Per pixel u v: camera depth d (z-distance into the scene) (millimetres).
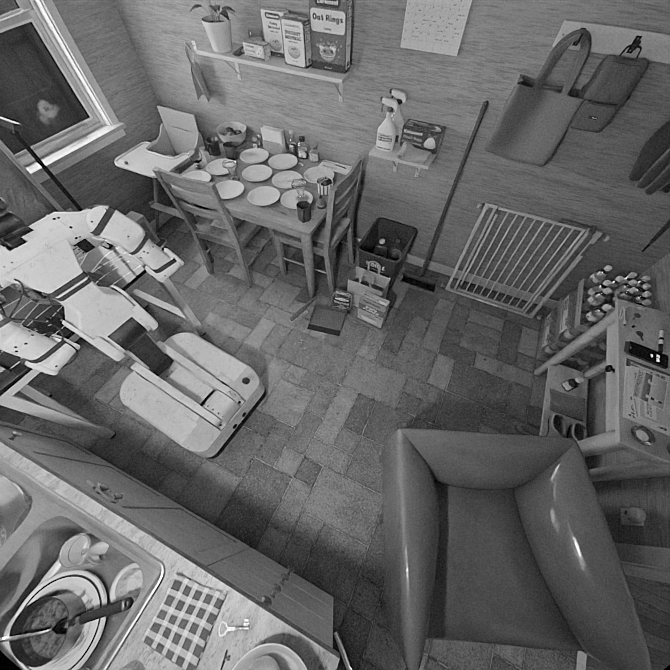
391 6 1475
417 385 2092
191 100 2339
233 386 1695
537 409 2011
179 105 2421
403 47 1566
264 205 1948
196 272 2621
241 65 1979
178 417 1584
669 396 1234
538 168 1742
